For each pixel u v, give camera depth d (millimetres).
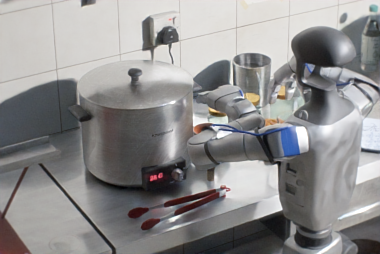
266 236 3386
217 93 2316
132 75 2455
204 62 2927
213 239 3258
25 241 2270
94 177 2535
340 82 2433
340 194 2228
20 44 2582
